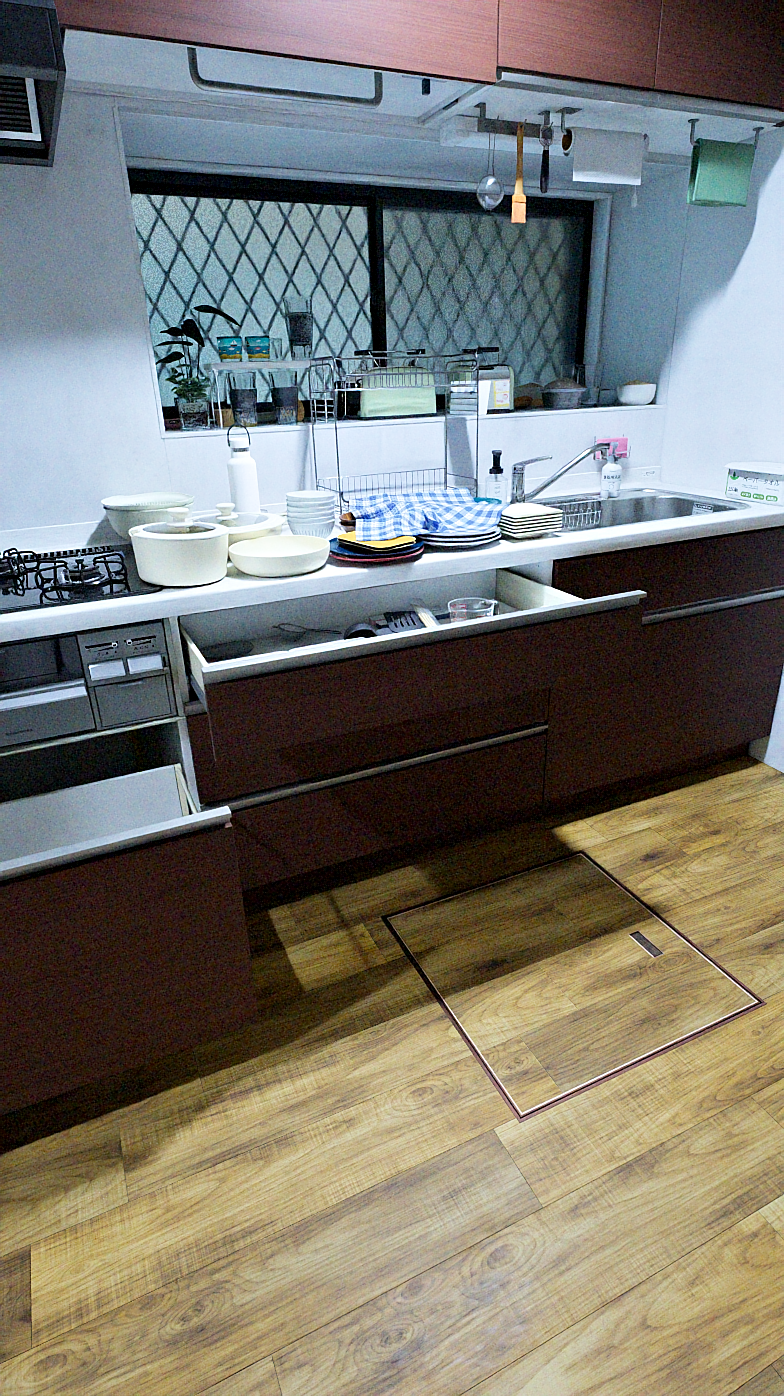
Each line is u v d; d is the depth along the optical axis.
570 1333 1.036
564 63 1.687
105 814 1.603
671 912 1.826
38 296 1.716
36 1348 1.039
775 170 2.056
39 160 1.590
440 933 1.784
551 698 1.980
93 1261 1.140
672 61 1.790
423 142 1.956
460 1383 0.989
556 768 2.083
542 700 1.969
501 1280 1.099
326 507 1.786
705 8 1.777
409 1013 1.563
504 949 1.728
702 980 1.623
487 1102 1.368
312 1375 1.001
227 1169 1.266
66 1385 0.999
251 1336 1.044
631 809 2.255
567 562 1.839
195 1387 0.993
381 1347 1.028
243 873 1.769
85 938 1.201
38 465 1.840
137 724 1.530
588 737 2.092
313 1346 1.031
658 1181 1.226
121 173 1.698
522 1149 1.283
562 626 1.506
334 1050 1.483
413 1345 1.029
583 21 1.672
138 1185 1.246
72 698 1.423
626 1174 1.238
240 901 1.302
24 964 1.172
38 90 1.481
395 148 2.000
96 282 1.754
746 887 1.904
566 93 1.720
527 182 2.412
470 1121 1.334
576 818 2.219
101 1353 1.031
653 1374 0.991
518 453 2.393
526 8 1.613
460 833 2.113
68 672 1.431
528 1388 0.982
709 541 2.015
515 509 1.910
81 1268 1.131
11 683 1.395
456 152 2.055
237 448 1.863
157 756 2.239
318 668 1.308
